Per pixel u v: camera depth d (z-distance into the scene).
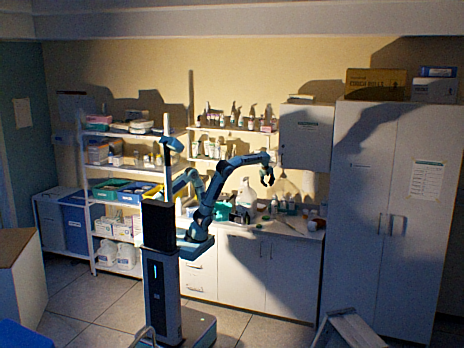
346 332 2.471
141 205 2.855
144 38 4.007
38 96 4.585
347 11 2.943
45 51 4.554
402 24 2.845
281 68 3.709
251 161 2.929
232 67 3.864
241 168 4.114
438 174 2.976
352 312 2.662
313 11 3.022
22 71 4.348
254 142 3.991
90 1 3.367
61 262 4.859
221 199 4.039
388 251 3.259
